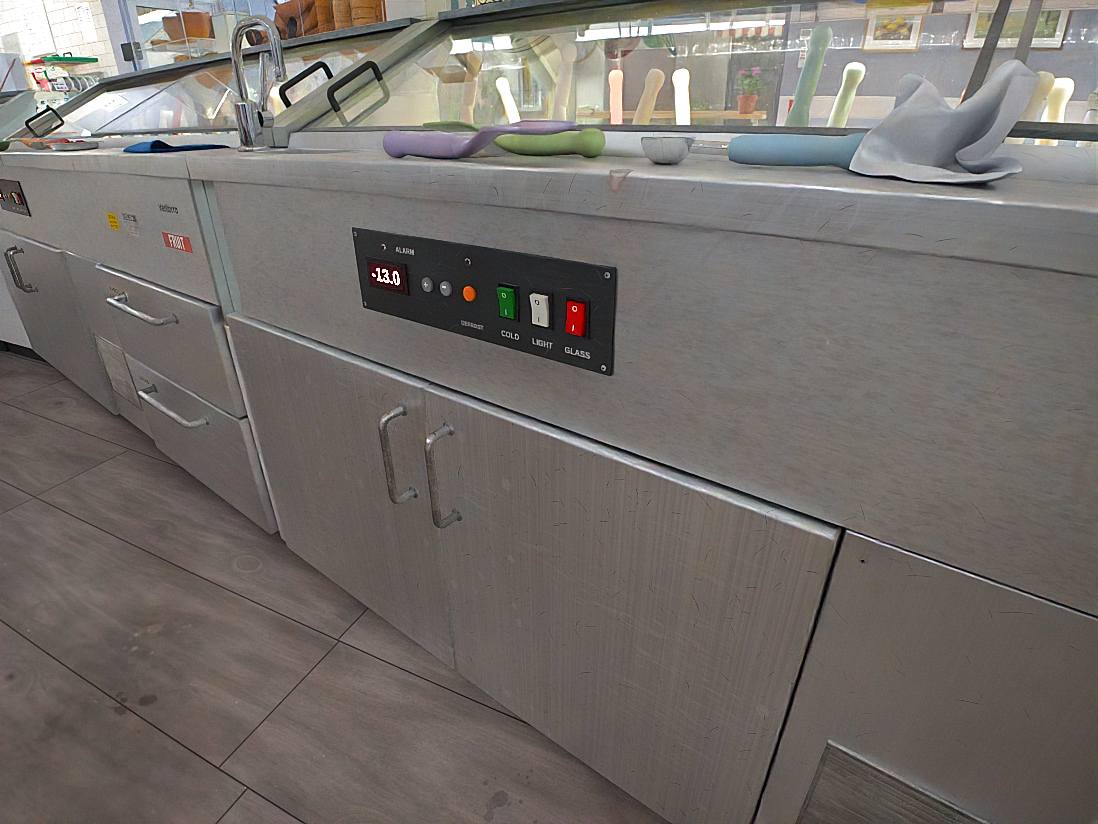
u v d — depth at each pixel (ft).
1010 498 1.313
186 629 3.977
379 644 3.873
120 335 5.026
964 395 1.299
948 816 1.699
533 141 2.151
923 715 1.650
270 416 3.599
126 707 3.419
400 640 3.904
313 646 3.856
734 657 1.960
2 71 12.571
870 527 1.551
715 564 1.865
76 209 4.731
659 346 1.755
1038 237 1.079
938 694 1.597
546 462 2.182
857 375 1.431
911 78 1.416
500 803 2.944
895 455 1.443
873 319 1.362
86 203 4.515
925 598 1.525
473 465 2.471
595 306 1.830
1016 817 1.576
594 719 2.621
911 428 1.397
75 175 4.452
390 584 3.413
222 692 3.529
